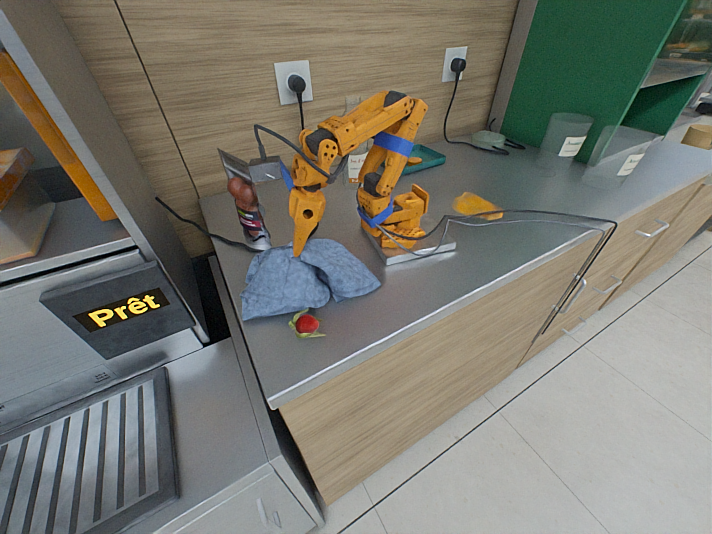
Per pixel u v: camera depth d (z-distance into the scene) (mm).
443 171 826
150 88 564
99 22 486
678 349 1382
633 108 1012
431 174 812
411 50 782
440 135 1006
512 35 898
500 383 1267
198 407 499
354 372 453
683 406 1186
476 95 985
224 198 722
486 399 1216
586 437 1105
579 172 811
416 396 696
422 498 974
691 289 1671
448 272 512
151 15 511
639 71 688
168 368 554
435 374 672
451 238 556
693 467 1030
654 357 1352
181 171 671
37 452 437
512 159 885
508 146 968
